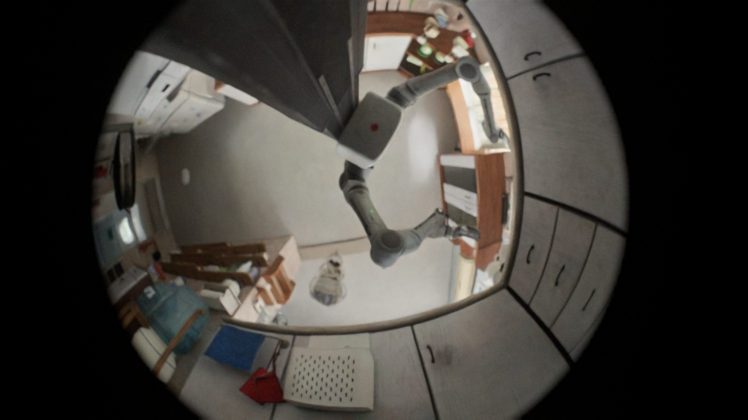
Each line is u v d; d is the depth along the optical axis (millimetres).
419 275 2453
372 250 571
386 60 1266
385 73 1545
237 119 1609
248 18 51
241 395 193
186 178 1673
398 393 266
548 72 152
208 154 1682
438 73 523
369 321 2672
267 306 1062
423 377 303
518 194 443
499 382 157
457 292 1878
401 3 683
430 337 455
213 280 1018
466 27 719
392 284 2477
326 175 1783
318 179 1791
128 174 218
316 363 334
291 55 130
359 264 2385
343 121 647
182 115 837
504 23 180
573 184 195
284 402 225
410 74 1543
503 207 1133
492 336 342
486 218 1165
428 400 212
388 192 1829
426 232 642
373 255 566
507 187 1083
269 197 1824
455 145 1720
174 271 1037
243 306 810
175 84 325
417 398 231
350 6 128
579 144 144
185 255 1283
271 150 1712
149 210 2018
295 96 200
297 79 177
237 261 1270
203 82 812
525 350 201
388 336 508
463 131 1305
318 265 2386
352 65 307
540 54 139
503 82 355
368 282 2459
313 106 280
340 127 660
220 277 1006
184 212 1853
